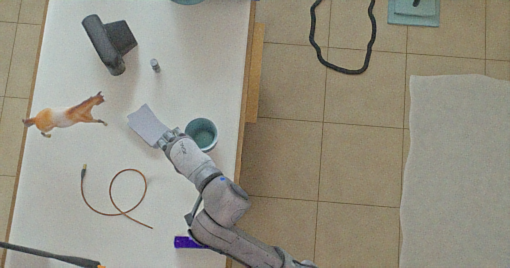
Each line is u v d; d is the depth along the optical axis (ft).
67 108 5.527
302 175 8.432
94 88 5.956
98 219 5.696
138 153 5.822
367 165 8.456
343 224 8.292
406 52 8.790
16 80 8.733
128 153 5.823
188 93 5.941
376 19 8.896
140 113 5.834
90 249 5.640
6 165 8.482
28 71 8.759
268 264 5.181
